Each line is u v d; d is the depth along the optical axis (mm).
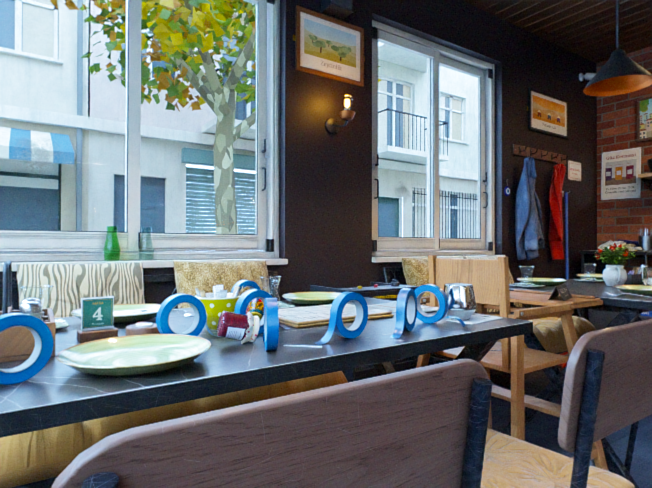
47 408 545
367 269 2709
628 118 4079
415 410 408
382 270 2776
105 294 1725
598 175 4290
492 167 3497
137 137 2043
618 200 4146
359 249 2676
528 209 3412
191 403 1392
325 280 2537
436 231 3146
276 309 799
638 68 2103
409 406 403
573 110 4069
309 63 2472
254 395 1502
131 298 1774
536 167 3730
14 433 526
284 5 2413
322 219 2528
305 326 1064
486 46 3366
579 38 3792
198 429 292
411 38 3011
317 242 2508
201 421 294
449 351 1679
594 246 4273
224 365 724
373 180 2826
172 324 1100
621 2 3232
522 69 3625
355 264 2658
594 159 4282
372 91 2826
